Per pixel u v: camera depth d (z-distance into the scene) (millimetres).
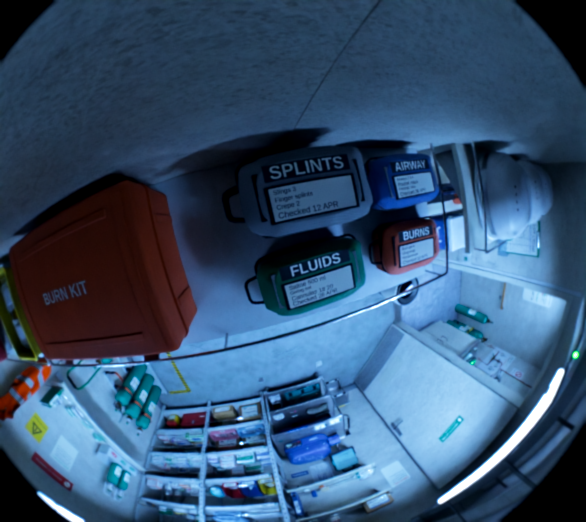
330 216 271
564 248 407
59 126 75
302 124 249
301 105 194
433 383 1494
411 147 426
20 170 73
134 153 191
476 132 269
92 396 1018
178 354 2006
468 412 968
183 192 351
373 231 423
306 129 269
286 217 261
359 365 2498
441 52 80
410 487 798
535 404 407
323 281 338
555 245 478
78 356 217
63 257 196
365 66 123
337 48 100
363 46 95
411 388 1688
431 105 189
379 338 2487
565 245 397
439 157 495
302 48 99
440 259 1575
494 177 328
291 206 259
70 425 589
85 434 675
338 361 2411
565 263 403
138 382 1628
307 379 2367
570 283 358
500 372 1369
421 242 396
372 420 1829
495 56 50
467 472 599
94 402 1002
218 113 175
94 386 1108
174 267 319
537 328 1209
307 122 244
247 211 259
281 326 2181
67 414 630
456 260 1391
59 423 495
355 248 348
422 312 2596
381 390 2018
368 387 2218
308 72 132
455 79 115
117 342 230
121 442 1004
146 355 267
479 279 2333
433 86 140
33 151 72
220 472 1354
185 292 336
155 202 285
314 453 1377
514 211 303
